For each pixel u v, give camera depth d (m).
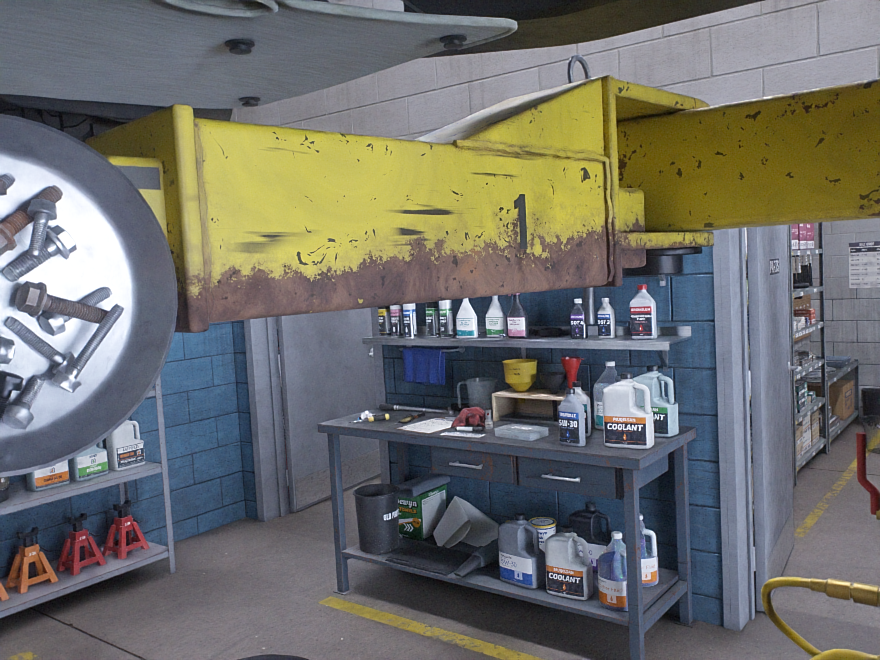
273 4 0.470
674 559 3.554
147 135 0.441
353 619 3.720
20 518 4.215
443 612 3.742
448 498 4.315
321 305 0.494
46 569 4.008
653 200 0.820
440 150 0.566
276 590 4.115
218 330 5.230
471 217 0.590
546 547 3.341
